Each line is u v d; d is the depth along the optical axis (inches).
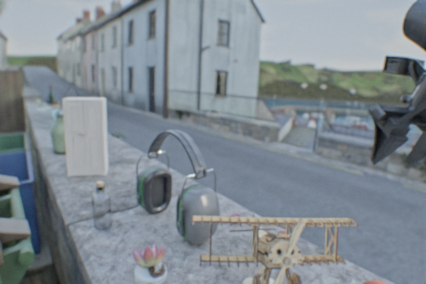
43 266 37.91
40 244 41.67
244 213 25.26
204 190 19.30
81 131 30.90
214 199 19.60
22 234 16.27
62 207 24.13
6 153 53.12
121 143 51.40
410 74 12.48
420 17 10.85
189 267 17.10
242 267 17.34
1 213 22.00
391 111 11.45
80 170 31.96
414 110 10.94
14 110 223.94
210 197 19.33
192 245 19.58
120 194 27.92
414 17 11.18
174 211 24.81
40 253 40.60
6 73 213.68
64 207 23.95
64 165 35.82
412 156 14.29
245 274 16.66
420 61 12.62
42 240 44.26
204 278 16.14
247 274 16.66
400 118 11.36
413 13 11.23
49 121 73.49
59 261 42.76
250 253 18.93
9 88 217.98
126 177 33.06
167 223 22.55
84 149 31.63
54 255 55.75
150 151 23.30
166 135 22.49
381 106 11.58
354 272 17.00
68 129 30.55
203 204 18.66
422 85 11.23
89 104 30.79
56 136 39.86
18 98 224.62
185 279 15.95
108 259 17.18
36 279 55.30
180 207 18.90
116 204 25.57
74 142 31.09
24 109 212.36
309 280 16.19
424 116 11.26
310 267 17.55
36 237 39.74
